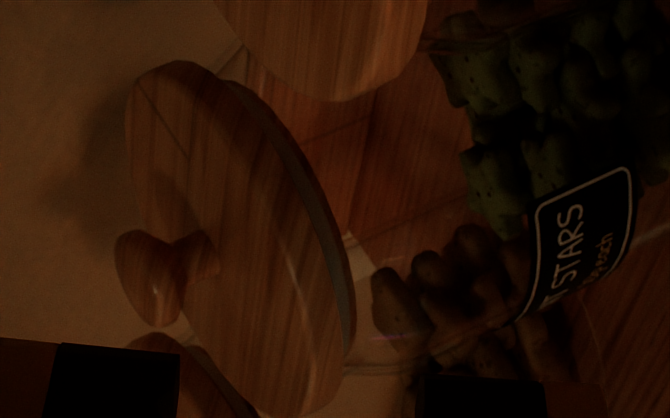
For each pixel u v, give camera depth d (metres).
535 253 0.582
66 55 0.726
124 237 0.579
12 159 0.761
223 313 0.607
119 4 0.719
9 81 0.718
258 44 0.490
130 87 0.768
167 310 0.575
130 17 0.730
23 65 0.715
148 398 0.135
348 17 0.434
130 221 0.853
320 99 0.470
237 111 0.550
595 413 0.138
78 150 0.783
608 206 0.591
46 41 0.712
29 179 0.779
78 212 0.821
